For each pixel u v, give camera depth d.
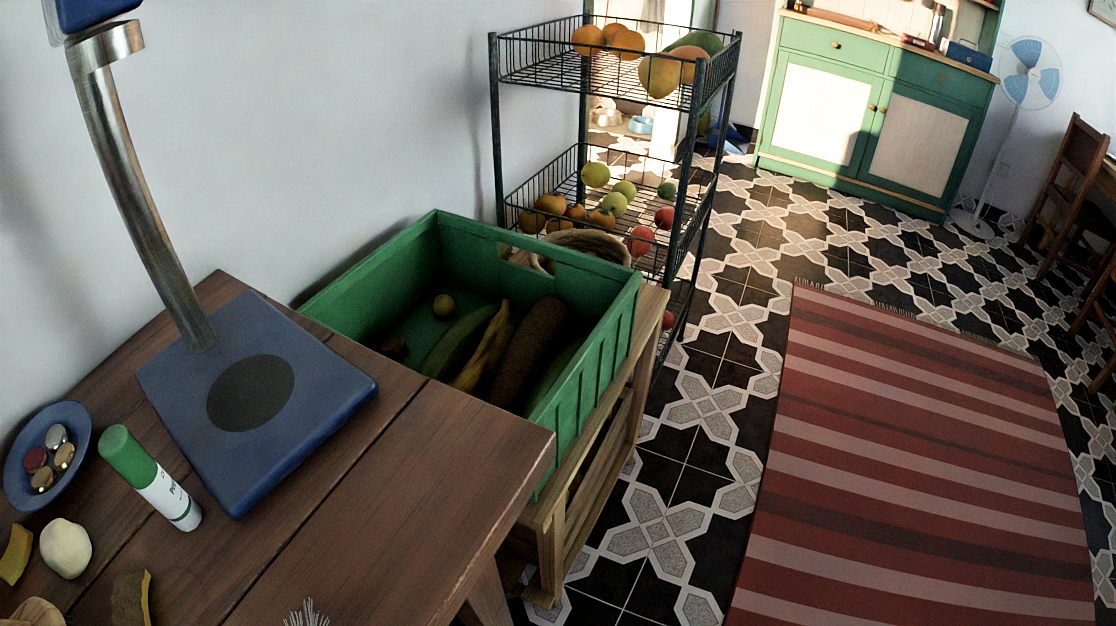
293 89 0.500
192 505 0.251
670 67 0.728
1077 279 1.939
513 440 0.334
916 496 1.056
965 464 1.115
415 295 0.794
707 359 1.463
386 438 0.328
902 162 2.157
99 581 0.199
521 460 0.321
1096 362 1.415
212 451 0.281
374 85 0.620
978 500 1.017
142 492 0.212
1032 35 1.518
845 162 2.316
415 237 0.742
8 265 0.239
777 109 2.322
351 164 0.636
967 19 1.812
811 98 2.210
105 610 0.185
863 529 1.002
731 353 1.484
